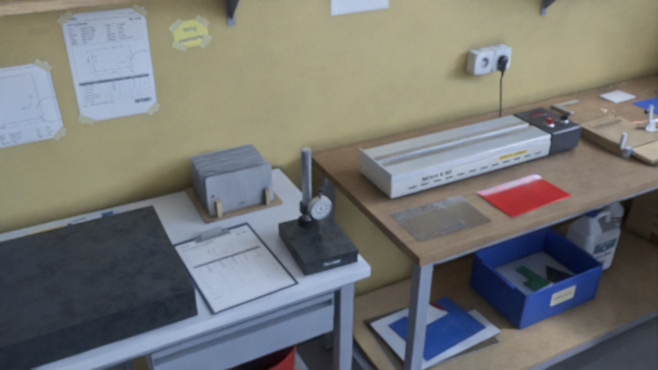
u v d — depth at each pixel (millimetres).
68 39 1560
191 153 1870
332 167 1965
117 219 1591
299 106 1974
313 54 1912
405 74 2116
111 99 1681
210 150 1896
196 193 1842
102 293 1334
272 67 1866
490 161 1901
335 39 1924
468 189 1844
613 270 2593
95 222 1579
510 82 2373
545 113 2121
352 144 2111
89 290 1343
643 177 1911
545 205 1765
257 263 1566
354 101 2067
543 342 2223
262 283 1497
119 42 1622
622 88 2585
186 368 1464
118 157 1767
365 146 2098
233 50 1782
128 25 1613
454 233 1640
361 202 1777
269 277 1517
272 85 1894
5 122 1580
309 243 1571
